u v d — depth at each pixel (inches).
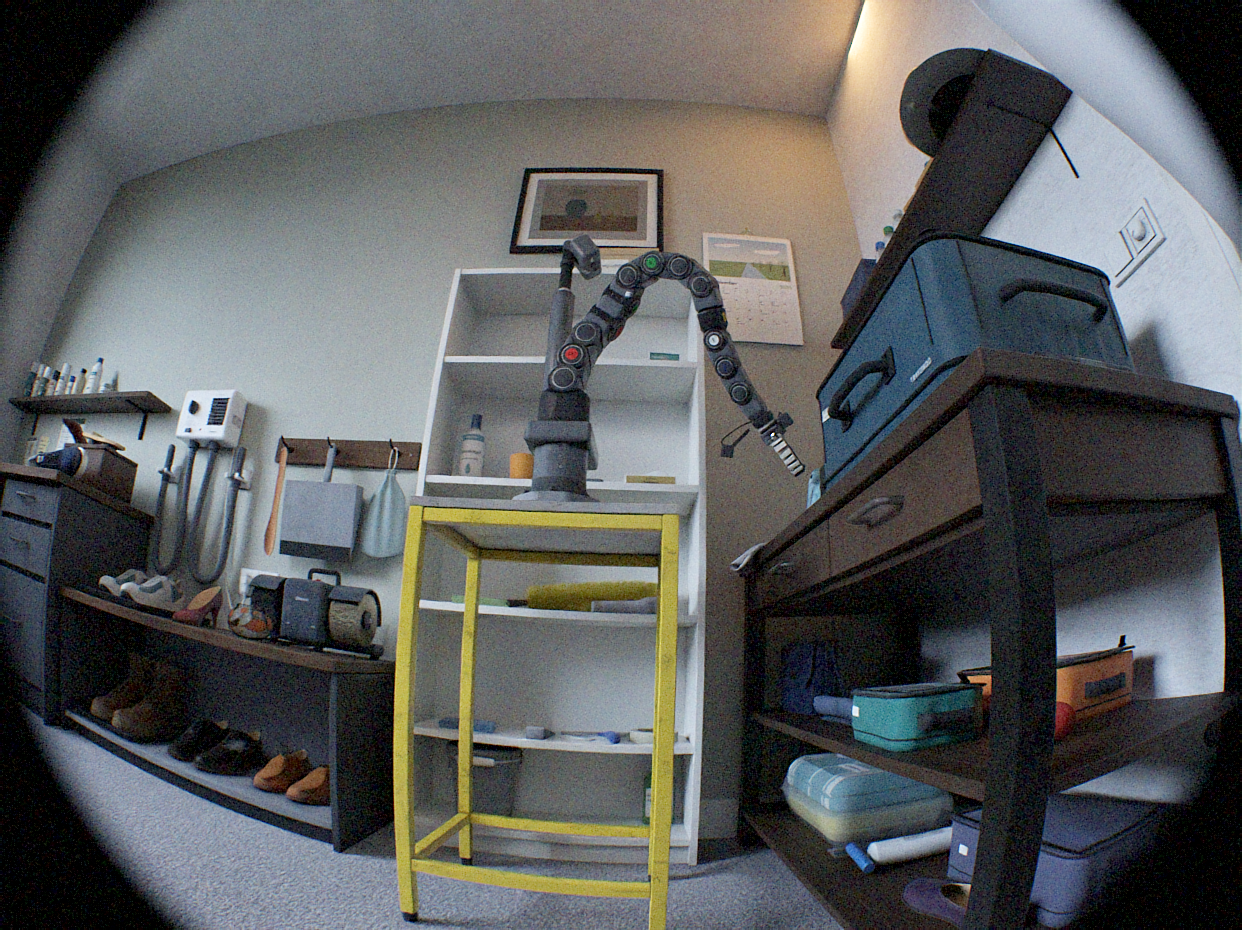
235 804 37.89
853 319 61.64
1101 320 22.22
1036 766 13.37
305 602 50.59
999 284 22.69
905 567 27.48
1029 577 15.44
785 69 78.22
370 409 67.53
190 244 77.59
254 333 71.20
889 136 62.92
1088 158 28.24
